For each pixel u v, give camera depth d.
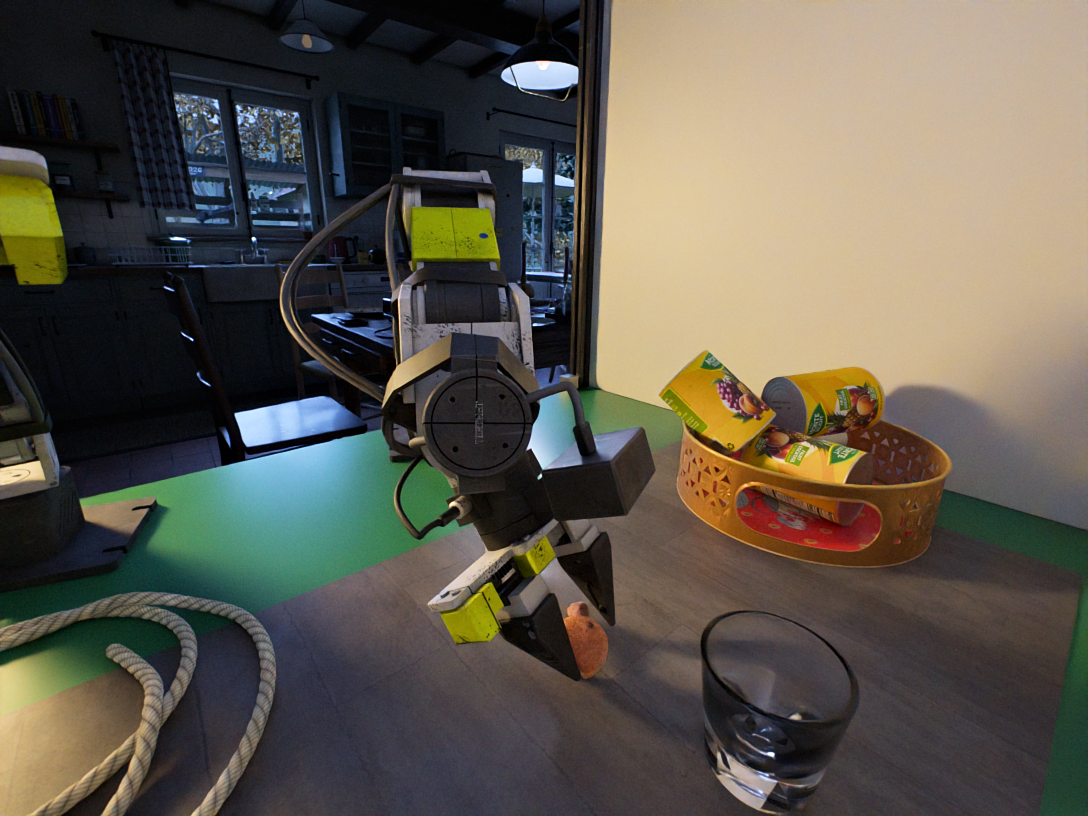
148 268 3.006
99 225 3.271
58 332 2.849
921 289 0.566
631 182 0.846
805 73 0.617
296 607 0.383
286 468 0.627
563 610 0.381
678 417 0.828
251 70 3.584
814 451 0.484
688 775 0.262
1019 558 0.449
